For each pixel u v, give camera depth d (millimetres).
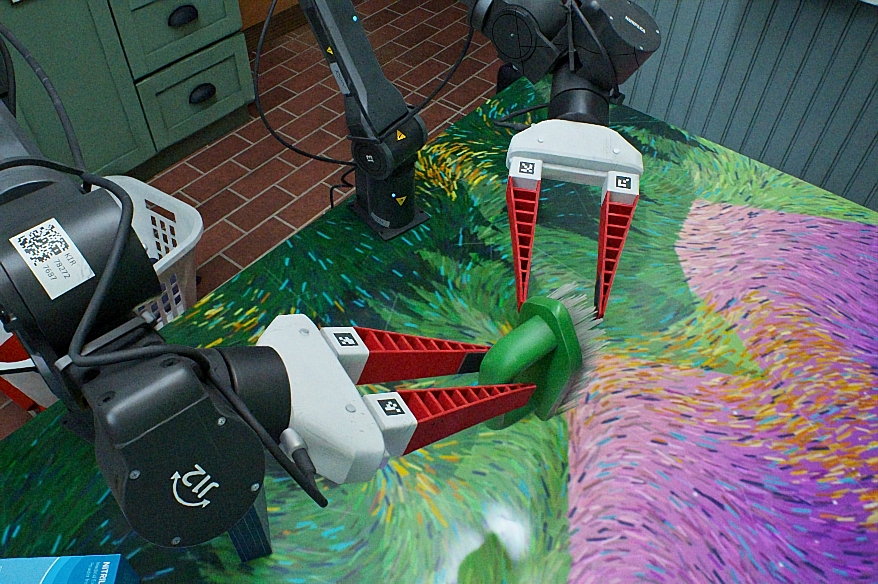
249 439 286
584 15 605
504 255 926
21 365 1378
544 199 1007
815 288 900
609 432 747
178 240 1794
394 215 932
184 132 2155
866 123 1670
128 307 303
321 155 2309
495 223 969
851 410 773
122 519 667
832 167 1784
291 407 359
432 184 1023
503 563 648
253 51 2762
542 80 1228
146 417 259
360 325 839
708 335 842
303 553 650
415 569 642
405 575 638
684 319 858
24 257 272
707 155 1090
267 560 644
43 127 1785
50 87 381
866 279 913
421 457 721
